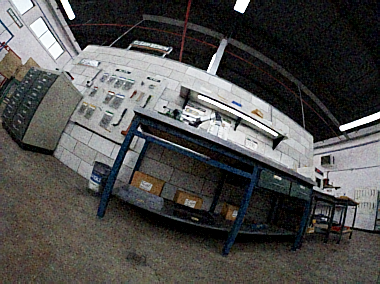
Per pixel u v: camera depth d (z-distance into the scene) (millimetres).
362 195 1773
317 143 4936
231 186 1500
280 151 1769
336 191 3048
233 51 3108
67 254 245
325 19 958
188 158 1499
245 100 1870
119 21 2787
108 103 1446
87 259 288
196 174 1469
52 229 301
